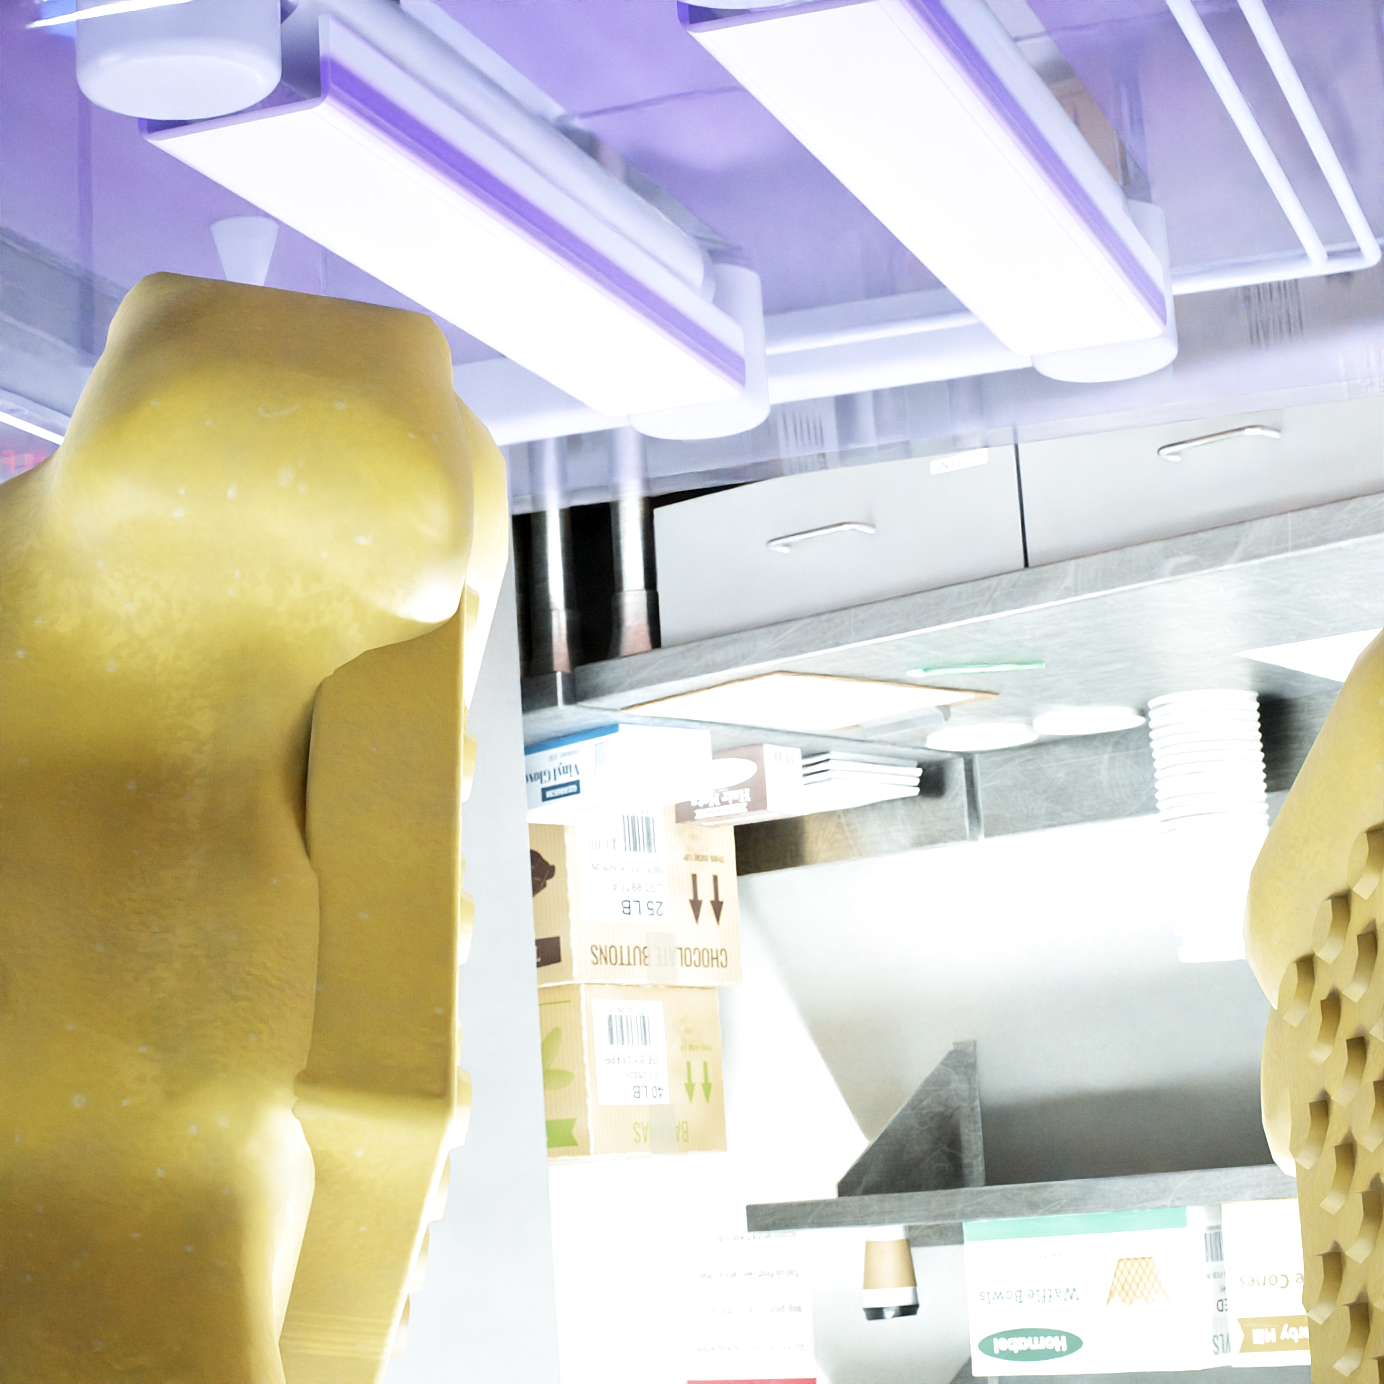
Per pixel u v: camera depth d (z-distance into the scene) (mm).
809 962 3792
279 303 120
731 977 3709
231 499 113
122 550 114
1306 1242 128
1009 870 3609
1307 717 3326
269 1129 100
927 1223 3276
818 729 3350
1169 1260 3141
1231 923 3213
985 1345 3296
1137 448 2730
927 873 3686
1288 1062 136
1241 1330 3091
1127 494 2733
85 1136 98
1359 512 2539
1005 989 3599
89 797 110
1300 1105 131
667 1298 3896
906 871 3707
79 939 104
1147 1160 3452
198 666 114
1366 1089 123
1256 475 2648
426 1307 2833
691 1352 3861
